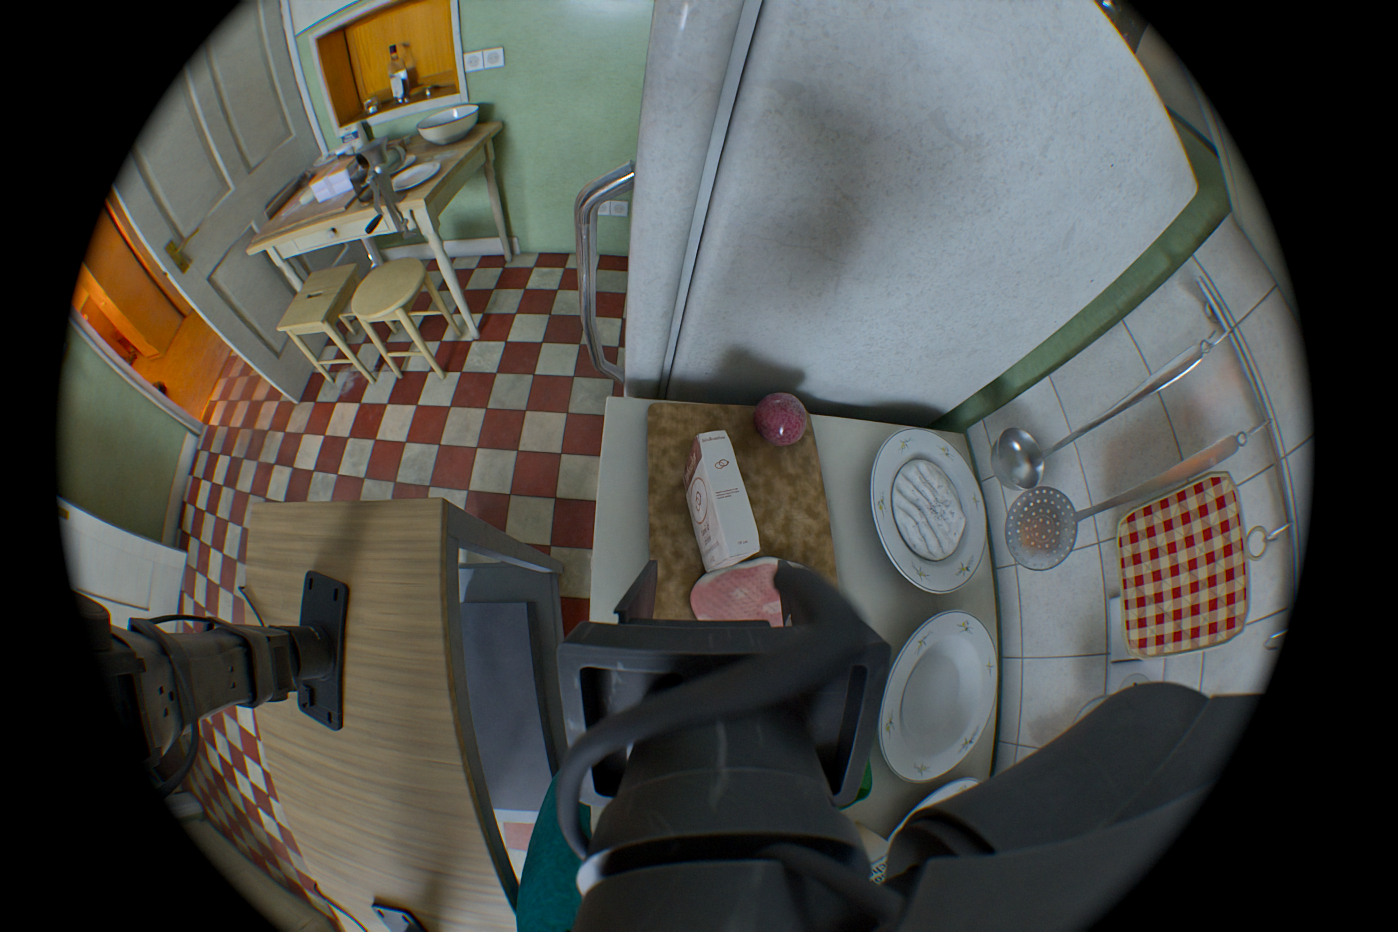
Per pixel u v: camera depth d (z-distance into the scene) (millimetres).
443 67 758
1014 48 64
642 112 174
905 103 136
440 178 752
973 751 304
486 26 574
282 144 513
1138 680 130
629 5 606
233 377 1059
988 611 396
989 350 358
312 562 278
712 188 235
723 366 431
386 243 1409
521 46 694
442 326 1411
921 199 202
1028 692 297
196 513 732
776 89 147
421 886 134
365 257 1414
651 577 175
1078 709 203
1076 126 86
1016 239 206
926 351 378
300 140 598
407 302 977
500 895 162
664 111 166
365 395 1217
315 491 1015
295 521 288
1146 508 168
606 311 1571
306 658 195
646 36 730
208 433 899
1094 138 84
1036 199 163
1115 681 163
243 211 486
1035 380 381
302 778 151
